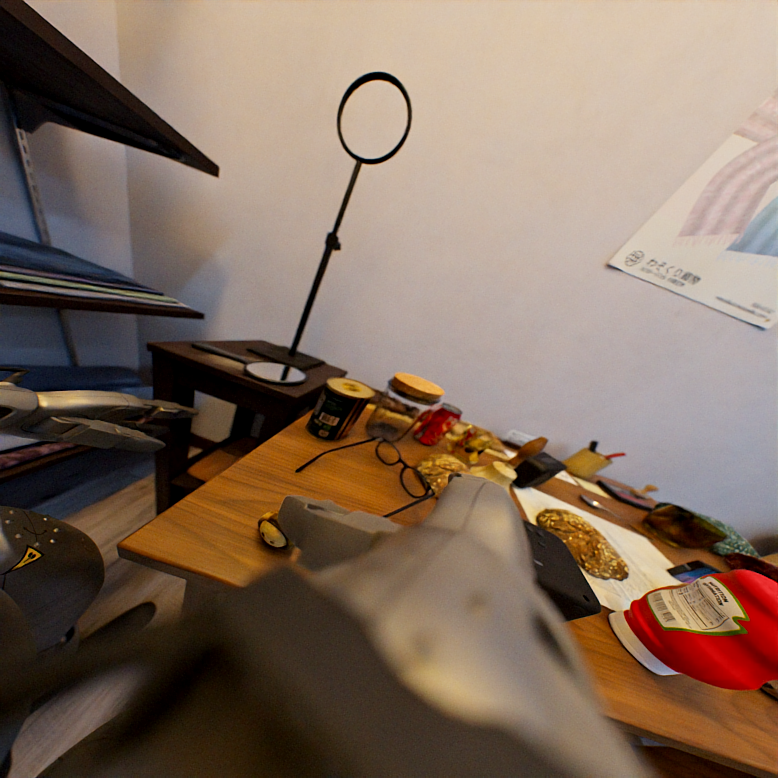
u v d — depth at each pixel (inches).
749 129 13.61
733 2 11.81
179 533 6.41
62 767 4.13
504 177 16.30
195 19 15.00
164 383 15.23
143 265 23.74
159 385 15.39
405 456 14.76
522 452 13.70
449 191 17.13
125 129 13.37
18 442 15.67
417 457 15.19
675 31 12.47
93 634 16.58
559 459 27.23
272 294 23.06
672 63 12.97
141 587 20.20
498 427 26.42
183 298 24.83
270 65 15.47
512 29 13.26
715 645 6.40
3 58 10.77
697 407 21.84
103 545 21.88
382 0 13.49
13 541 6.26
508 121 14.99
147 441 10.11
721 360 19.64
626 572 10.91
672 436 23.63
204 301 24.61
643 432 23.92
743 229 15.58
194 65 16.04
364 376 25.96
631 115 14.08
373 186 17.70
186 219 20.95
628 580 11.22
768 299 17.18
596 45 13.08
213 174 15.39
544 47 13.39
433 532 2.42
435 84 14.72
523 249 18.11
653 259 17.12
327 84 15.48
